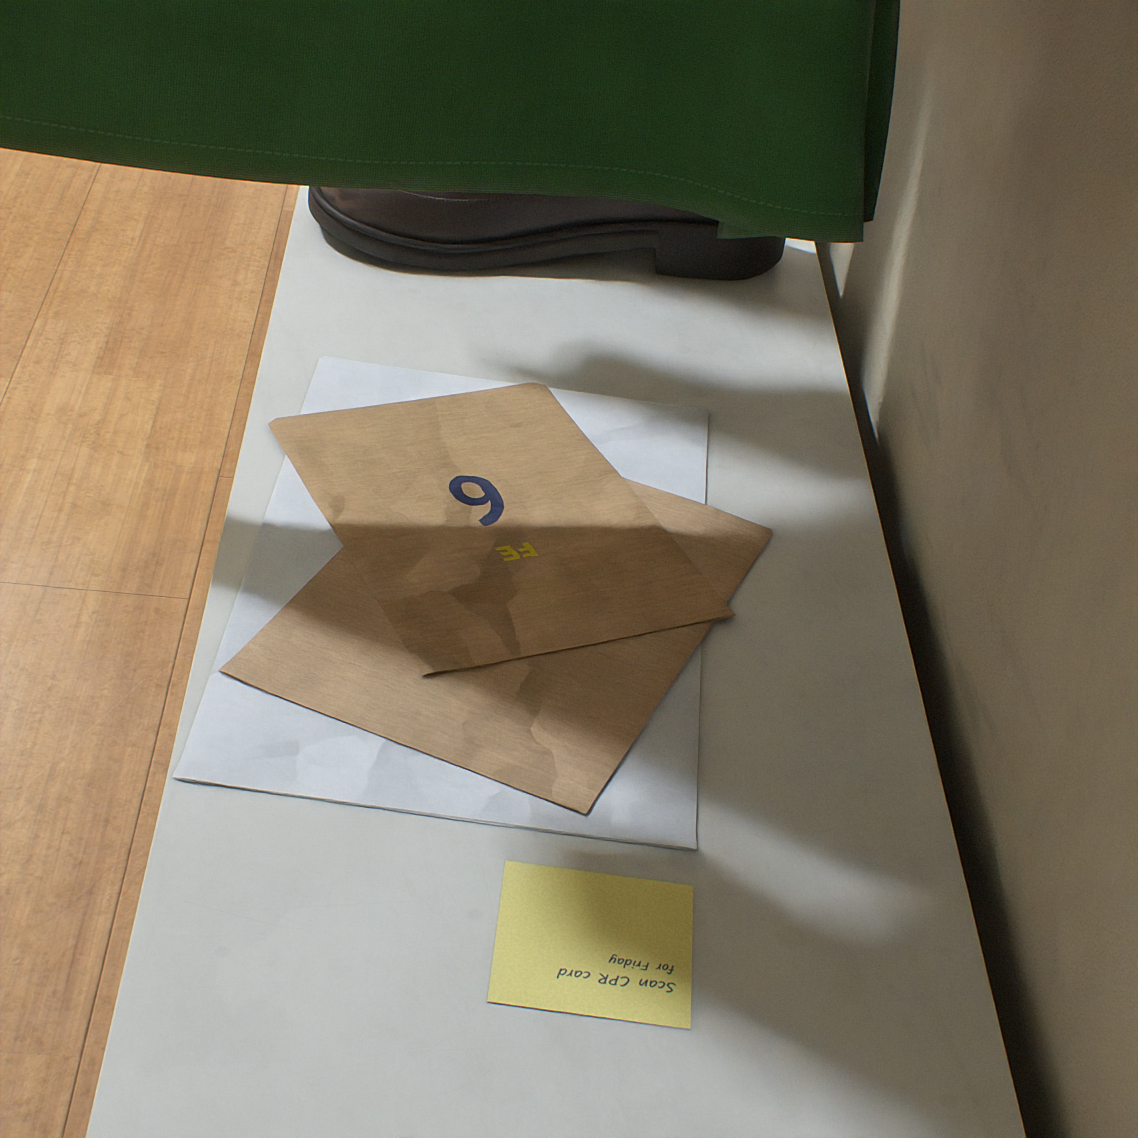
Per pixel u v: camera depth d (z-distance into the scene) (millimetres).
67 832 1310
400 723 874
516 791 849
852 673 942
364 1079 720
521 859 818
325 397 1083
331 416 1065
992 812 877
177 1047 722
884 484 1137
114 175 2076
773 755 888
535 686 905
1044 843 804
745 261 1241
